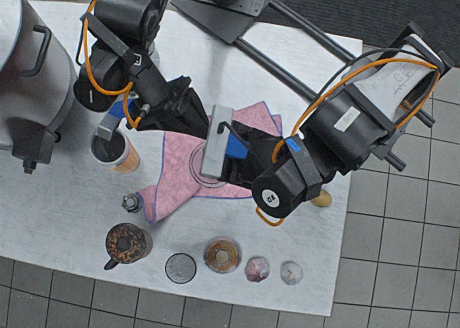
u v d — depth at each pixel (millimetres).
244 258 1033
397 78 549
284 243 1038
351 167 522
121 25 551
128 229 914
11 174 1066
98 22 553
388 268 1904
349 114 497
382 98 524
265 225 1045
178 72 1109
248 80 1105
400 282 1893
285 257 1033
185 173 1020
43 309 1872
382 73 547
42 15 1141
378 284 1892
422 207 1949
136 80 615
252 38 1124
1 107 741
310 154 523
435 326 1855
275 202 522
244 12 1098
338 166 532
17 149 911
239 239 1040
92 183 1062
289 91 1100
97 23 553
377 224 1937
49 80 840
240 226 1045
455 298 1876
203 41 1123
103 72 544
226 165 611
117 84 576
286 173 497
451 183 1968
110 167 918
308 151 524
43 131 918
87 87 561
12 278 1894
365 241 1925
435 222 1937
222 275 1026
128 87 593
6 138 868
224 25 1102
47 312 1870
